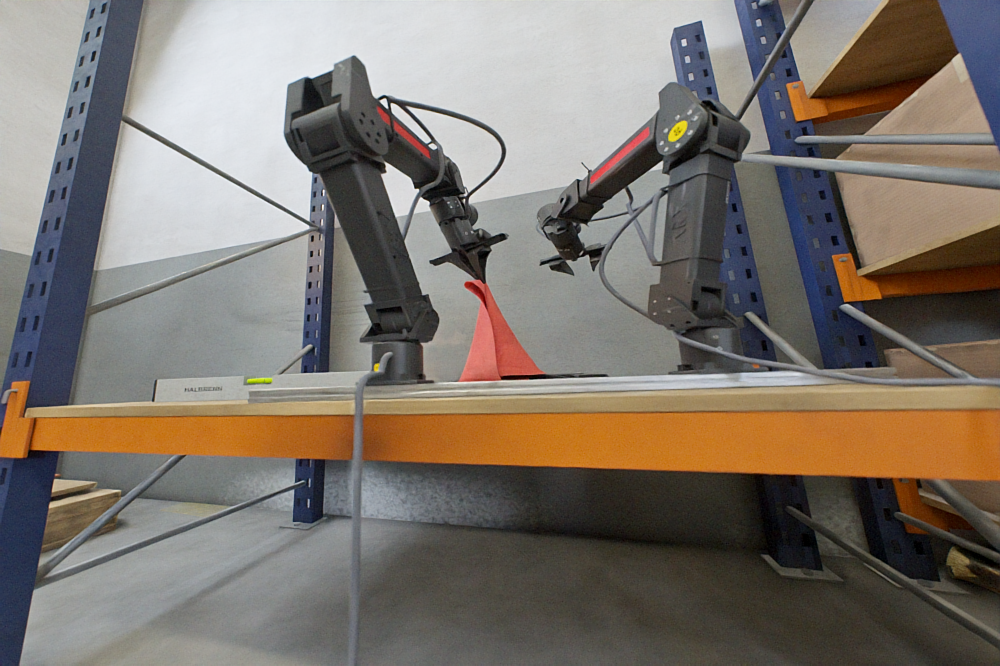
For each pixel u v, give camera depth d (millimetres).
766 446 230
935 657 424
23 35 1334
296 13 1413
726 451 236
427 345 982
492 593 583
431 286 1012
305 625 520
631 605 540
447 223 558
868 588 562
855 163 412
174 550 782
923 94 545
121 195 1524
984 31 256
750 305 713
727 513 722
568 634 483
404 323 379
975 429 204
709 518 729
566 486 816
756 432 233
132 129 1593
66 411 433
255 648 478
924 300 695
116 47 596
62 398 492
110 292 1423
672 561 663
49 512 806
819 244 701
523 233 962
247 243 1254
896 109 589
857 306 663
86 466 1278
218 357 1194
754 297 737
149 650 481
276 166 1284
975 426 204
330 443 322
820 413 226
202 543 813
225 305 1229
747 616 507
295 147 319
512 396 308
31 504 455
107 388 1323
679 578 607
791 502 638
